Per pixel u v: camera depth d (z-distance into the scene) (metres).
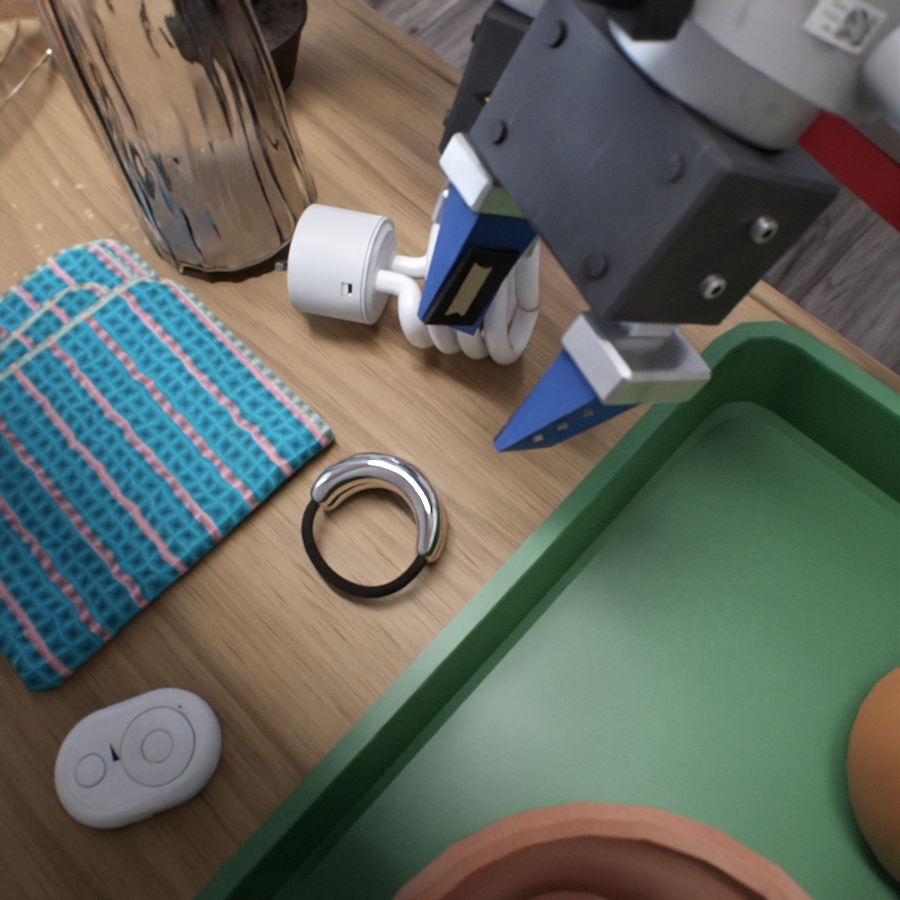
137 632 0.346
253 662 0.339
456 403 0.376
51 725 0.335
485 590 0.299
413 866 0.306
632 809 0.205
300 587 0.349
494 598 0.298
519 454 0.366
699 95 0.193
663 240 0.199
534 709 0.324
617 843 0.220
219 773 0.324
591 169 0.213
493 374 0.380
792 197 0.206
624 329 0.228
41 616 0.337
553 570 0.325
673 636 0.331
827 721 0.316
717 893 0.216
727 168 0.186
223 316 0.400
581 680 0.327
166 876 0.312
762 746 0.314
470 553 0.351
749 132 0.198
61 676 0.333
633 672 0.327
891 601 0.331
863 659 0.324
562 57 0.218
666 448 0.343
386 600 0.345
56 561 0.347
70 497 0.357
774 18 0.172
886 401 0.317
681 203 0.194
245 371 0.377
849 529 0.343
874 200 0.406
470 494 0.360
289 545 0.356
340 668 0.336
